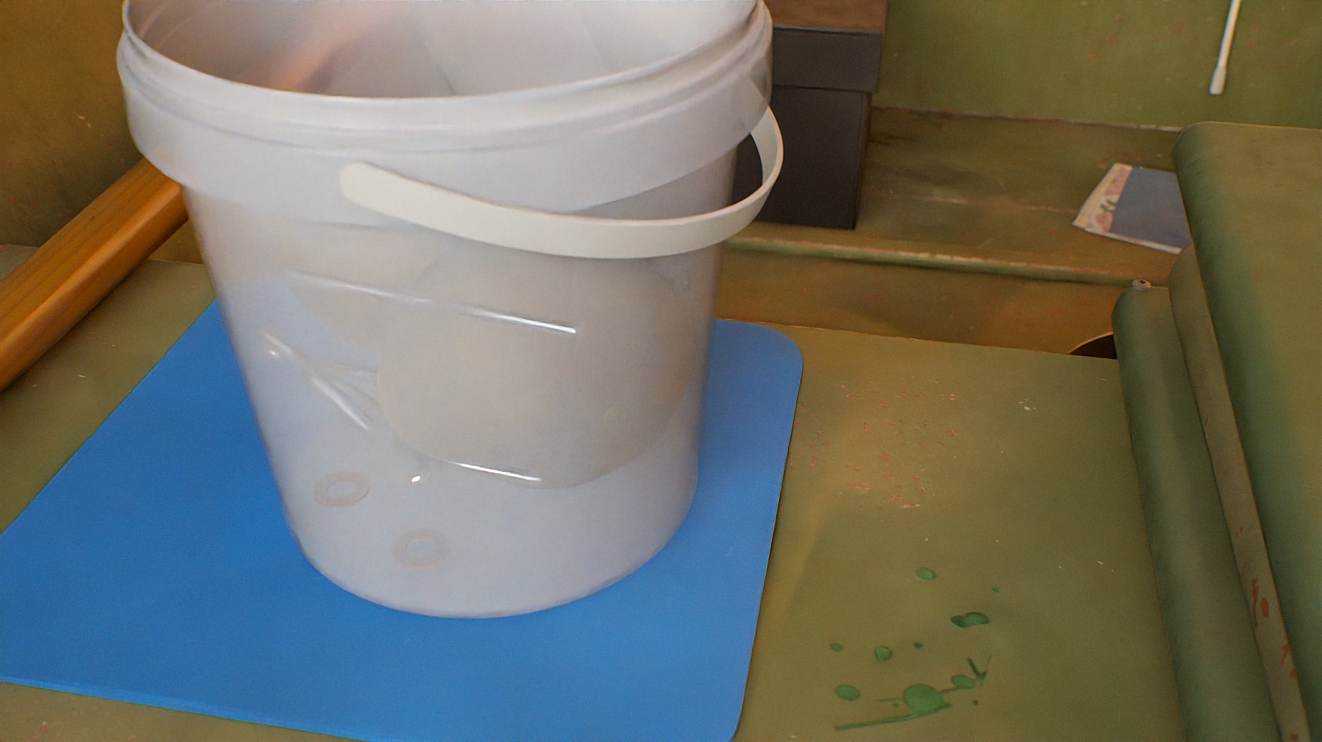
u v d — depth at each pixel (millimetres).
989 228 1229
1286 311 424
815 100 1159
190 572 456
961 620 442
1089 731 404
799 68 1138
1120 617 444
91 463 507
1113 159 1354
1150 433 487
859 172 1190
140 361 572
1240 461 421
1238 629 398
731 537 472
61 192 728
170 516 481
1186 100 1387
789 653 430
